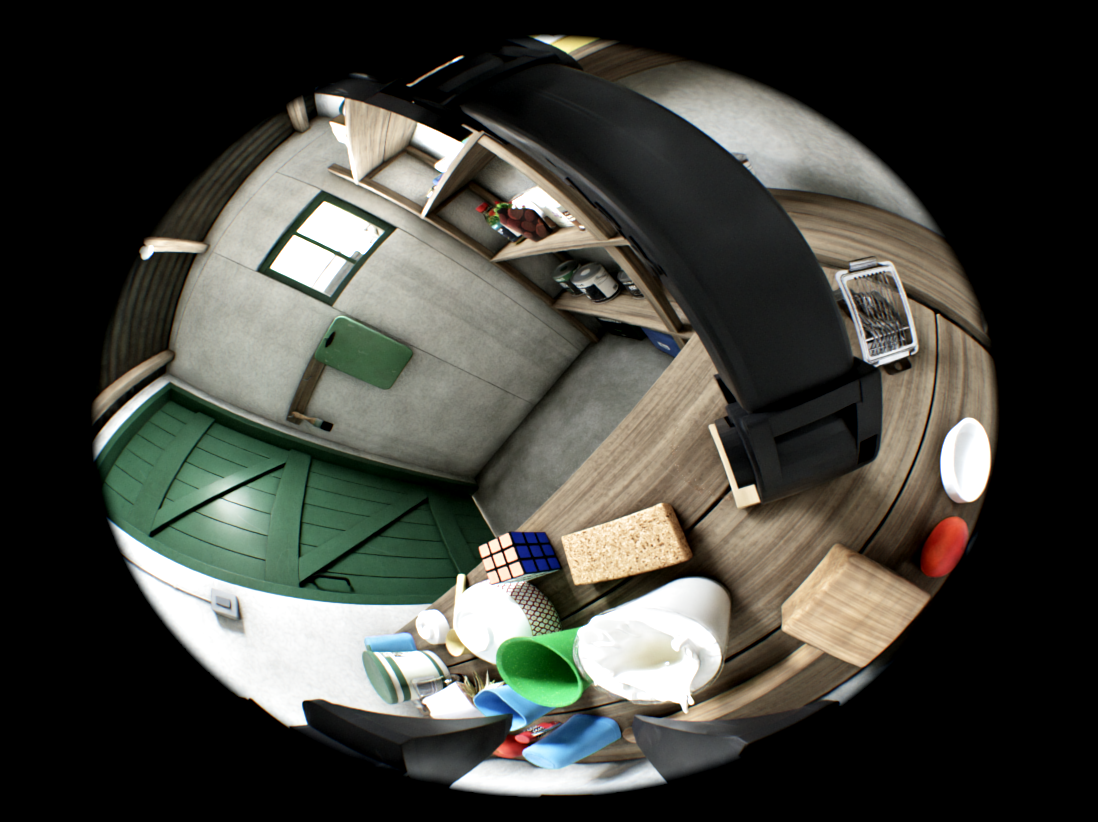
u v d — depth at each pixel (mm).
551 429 1535
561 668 149
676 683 57
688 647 72
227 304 521
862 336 122
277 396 884
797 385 65
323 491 915
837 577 71
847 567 69
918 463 70
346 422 1153
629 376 1341
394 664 220
